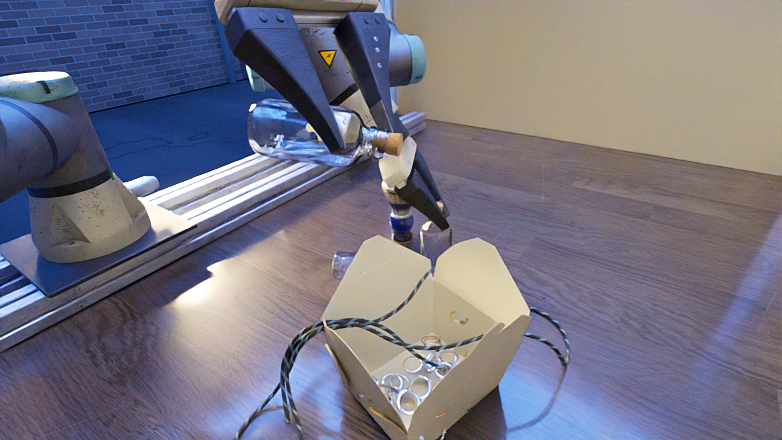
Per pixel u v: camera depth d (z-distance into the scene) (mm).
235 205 633
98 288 501
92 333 457
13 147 384
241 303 493
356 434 345
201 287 522
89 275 475
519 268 535
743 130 750
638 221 627
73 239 500
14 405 380
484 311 375
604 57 824
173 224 571
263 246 600
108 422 362
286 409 358
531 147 914
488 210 672
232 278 536
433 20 993
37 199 475
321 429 350
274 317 470
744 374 384
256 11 216
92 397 385
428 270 415
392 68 505
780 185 716
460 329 406
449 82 1042
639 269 526
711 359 400
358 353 381
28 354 434
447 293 409
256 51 219
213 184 716
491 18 914
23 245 536
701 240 578
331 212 683
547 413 356
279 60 220
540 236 600
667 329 436
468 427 347
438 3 967
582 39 832
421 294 417
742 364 394
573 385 380
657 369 392
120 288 522
